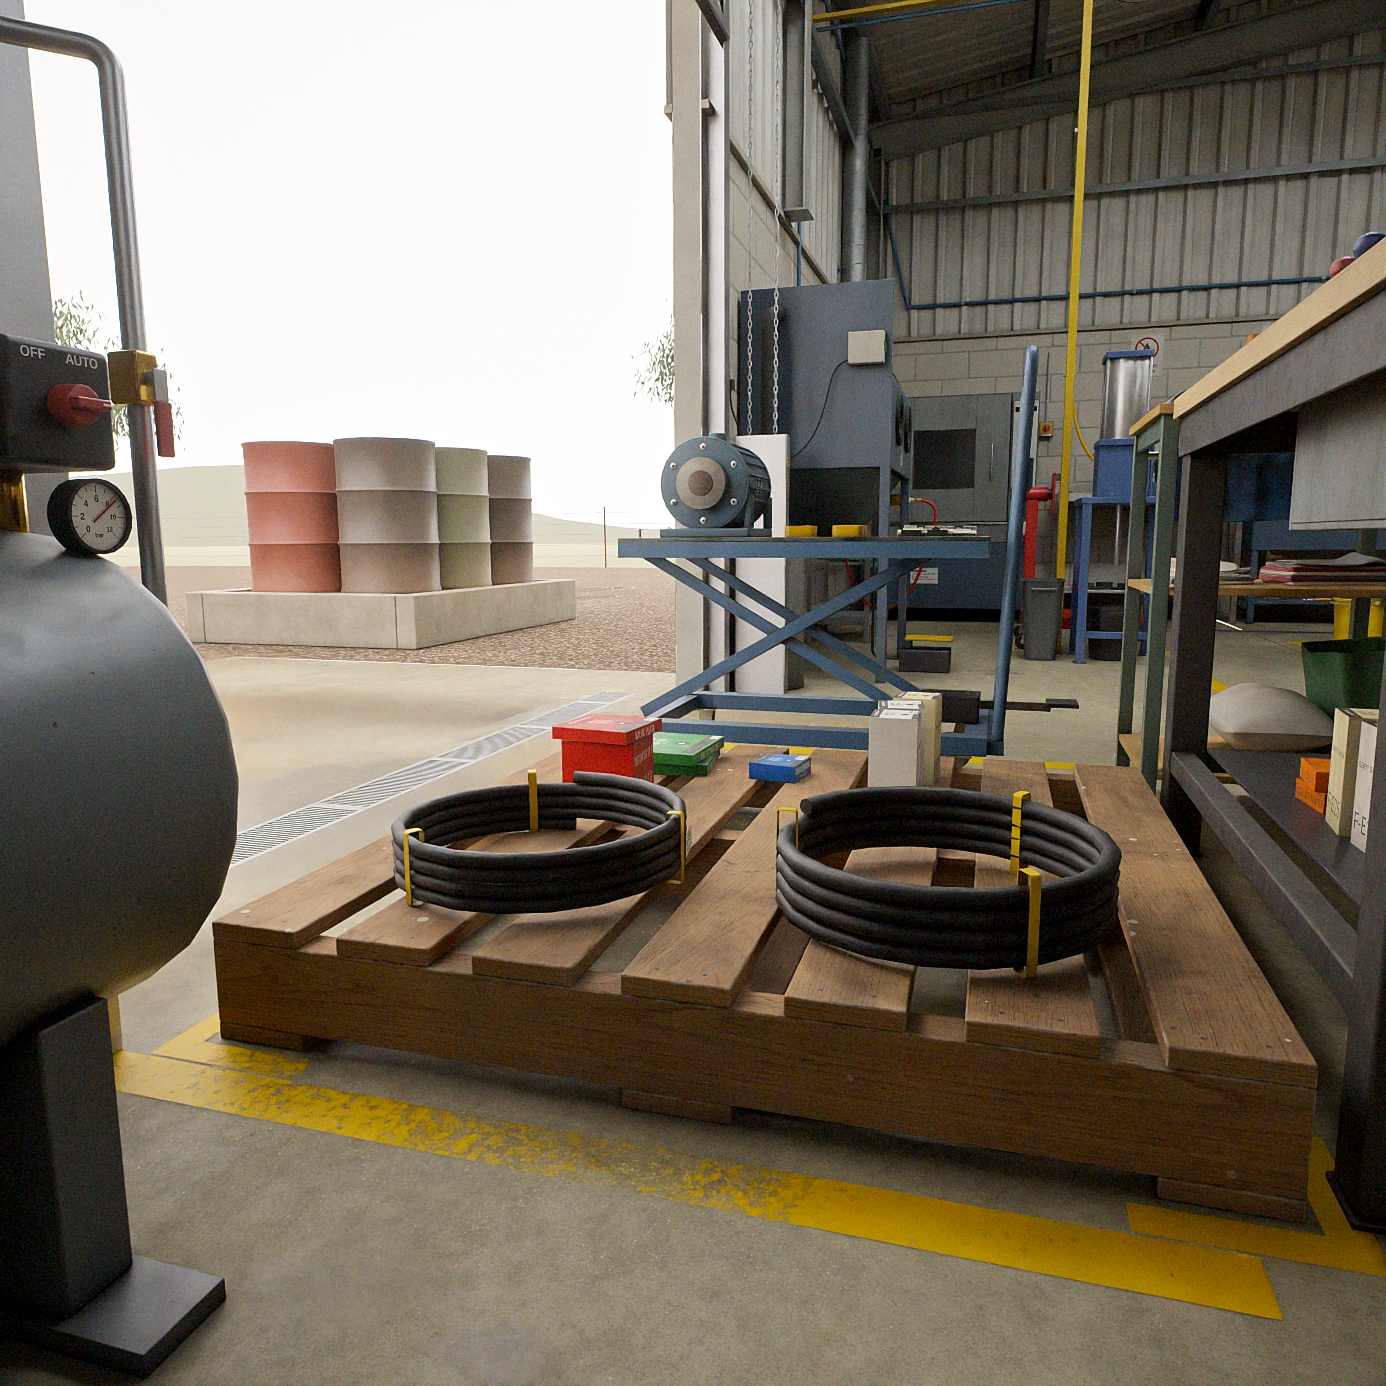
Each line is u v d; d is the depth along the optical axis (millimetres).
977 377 7600
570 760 1722
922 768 1711
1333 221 6802
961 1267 824
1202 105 6928
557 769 1957
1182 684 1840
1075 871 1246
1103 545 7509
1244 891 1691
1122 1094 903
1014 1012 949
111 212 935
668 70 3528
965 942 1013
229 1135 1012
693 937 1131
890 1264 828
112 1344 724
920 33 6526
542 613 6935
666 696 2378
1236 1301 785
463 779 2506
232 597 5746
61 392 795
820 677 4301
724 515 2325
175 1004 1298
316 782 2483
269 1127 1025
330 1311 780
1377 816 855
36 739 663
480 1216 889
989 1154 974
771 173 4480
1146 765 1997
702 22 3483
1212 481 1779
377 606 5472
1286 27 6639
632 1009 1037
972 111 7256
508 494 6865
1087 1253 838
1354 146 6708
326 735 3079
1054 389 7454
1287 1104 863
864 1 6053
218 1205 905
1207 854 1888
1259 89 6798
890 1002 970
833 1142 995
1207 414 1602
